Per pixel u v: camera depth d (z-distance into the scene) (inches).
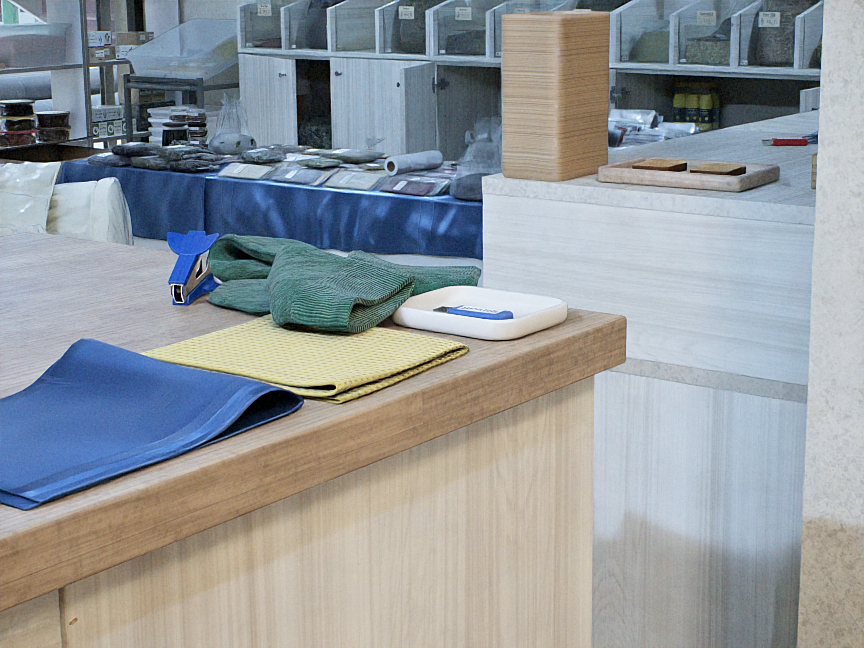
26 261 52.59
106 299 46.74
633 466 67.51
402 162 183.19
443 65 255.46
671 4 242.45
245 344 40.16
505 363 39.57
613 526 68.66
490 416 41.13
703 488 65.71
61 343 41.56
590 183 67.13
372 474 37.52
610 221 66.00
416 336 40.74
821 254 53.18
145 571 32.05
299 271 42.96
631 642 69.19
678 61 229.80
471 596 41.46
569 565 45.21
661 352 65.70
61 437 32.92
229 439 33.27
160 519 30.80
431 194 177.50
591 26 68.19
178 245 46.48
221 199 193.18
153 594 32.31
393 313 42.97
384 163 195.56
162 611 32.57
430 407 37.31
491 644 42.50
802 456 62.81
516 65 67.61
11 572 28.07
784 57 221.80
